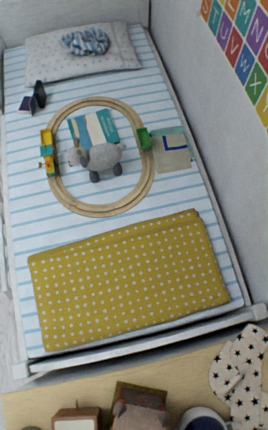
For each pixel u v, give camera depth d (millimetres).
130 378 644
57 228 944
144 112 1107
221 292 835
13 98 1142
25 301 862
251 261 885
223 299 823
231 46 689
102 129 1059
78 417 553
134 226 928
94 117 1079
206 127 1005
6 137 1074
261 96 626
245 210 855
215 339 799
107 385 638
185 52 1009
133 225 929
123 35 1188
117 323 807
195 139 1149
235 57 687
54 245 924
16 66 1210
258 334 673
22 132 1079
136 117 1079
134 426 461
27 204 974
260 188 738
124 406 492
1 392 1109
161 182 1000
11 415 611
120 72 1185
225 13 668
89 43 1078
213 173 1045
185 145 1029
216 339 793
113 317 823
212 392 631
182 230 917
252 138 717
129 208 959
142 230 923
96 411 582
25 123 1094
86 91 1148
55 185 980
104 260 886
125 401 523
